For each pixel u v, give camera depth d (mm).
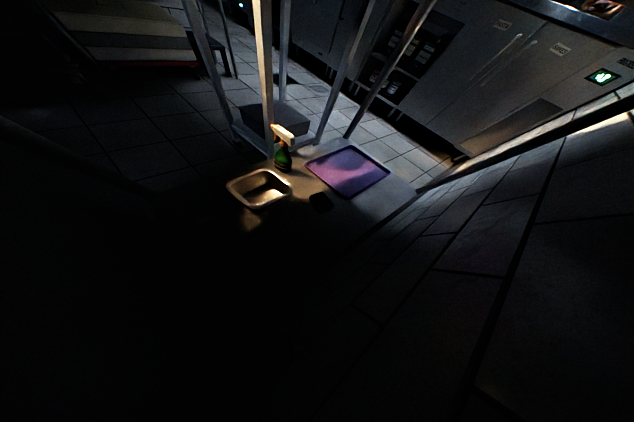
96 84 1000
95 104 919
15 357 135
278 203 569
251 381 257
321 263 493
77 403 142
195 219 467
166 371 219
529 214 261
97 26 821
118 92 1005
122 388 172
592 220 189
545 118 917
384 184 741
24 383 129
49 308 173
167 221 460
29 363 138
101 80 1027
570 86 801
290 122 732
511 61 869
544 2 711
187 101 1102
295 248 500
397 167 1233
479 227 306
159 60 1049
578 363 101
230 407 230
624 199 191
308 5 1381
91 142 794
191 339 291
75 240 253
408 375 146
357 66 1422
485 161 508
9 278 165
